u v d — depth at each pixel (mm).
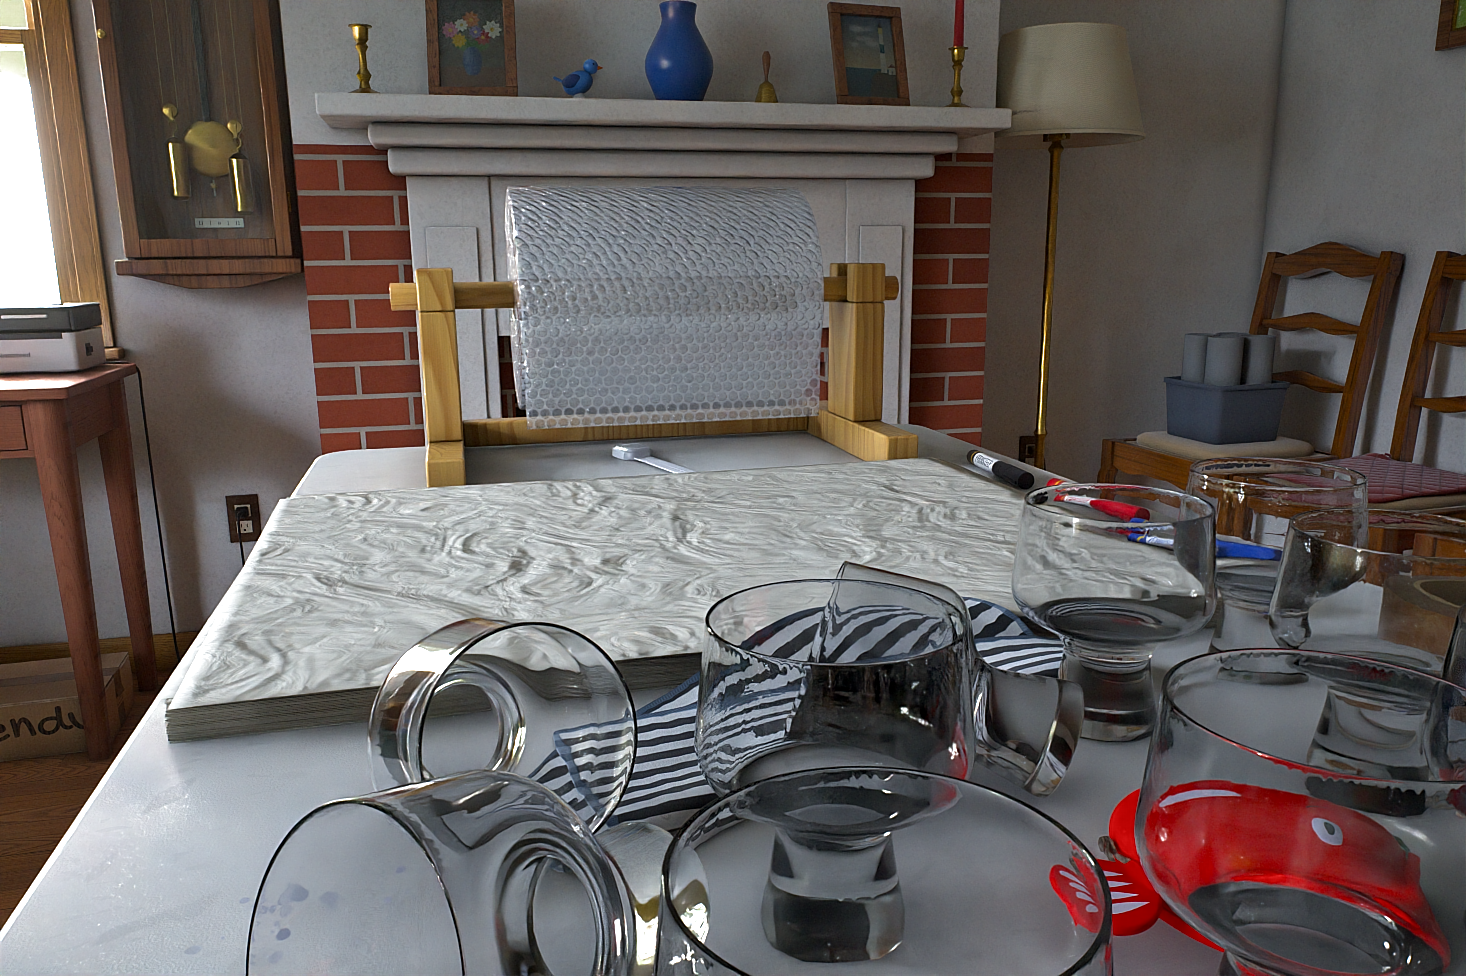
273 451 2576
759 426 1361
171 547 2567
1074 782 471
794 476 1006
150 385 2482
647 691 573
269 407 2553
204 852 422
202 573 2596
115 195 2384
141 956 359
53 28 2280
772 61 2321
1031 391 3023
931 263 2504
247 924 376
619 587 677
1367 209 2742
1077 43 2430
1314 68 2880
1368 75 2714
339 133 2149
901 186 2396
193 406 2513
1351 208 2790
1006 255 2919
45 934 372
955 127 2232
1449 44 2460
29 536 2488
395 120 2026
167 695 517
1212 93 2964
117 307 2432
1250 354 2727
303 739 520
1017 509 870
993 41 2428
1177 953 356
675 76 2113
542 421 1295
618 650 570
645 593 664
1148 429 3140
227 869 410
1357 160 2763
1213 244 3063
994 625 609
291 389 2557
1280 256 2974
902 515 854
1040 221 2922
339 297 2213
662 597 656
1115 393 3089
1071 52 2431
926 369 2557
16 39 2306
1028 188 2894
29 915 382
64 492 2025
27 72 2323
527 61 2204
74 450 2052
